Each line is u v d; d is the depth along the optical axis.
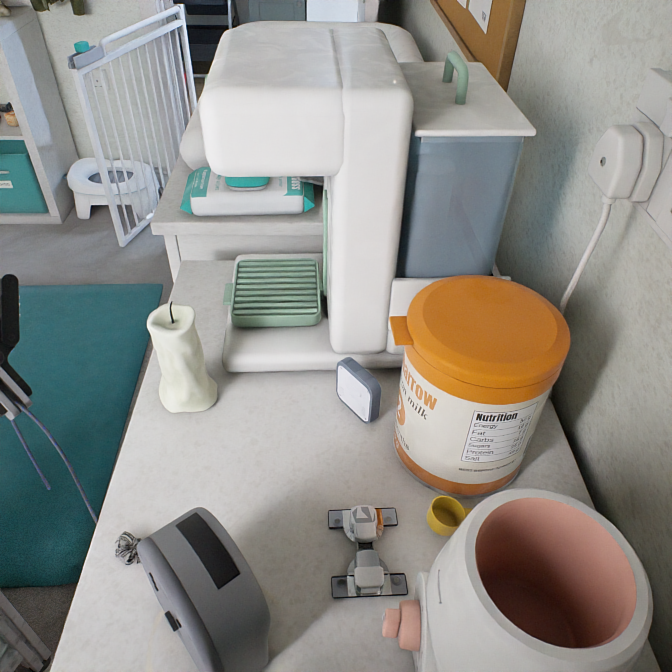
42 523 1.413
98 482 1.504
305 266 0.734
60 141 2.467
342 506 0.519
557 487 0.538
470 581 0.322
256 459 0.556
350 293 0.566
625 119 0.508
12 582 1.302
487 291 0.492
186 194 0.839
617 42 0.522
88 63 1.894
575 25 0.608
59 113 2.457
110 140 2.620
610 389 0.535
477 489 0.518
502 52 0.795
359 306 0.578
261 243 0.867
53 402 1.708
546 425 0.594
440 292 0.490
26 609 1.267
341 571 0.473
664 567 0.451
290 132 0.455
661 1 0.455
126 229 2.464
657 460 0.460
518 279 0.782
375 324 0.595
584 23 0.587
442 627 0.347
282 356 0.624
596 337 0.562
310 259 0.728
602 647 0.297
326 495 0.527
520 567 0.418
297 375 0.642
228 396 0.617
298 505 0.519
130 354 1.869
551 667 0.293
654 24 0.464
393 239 0.529
